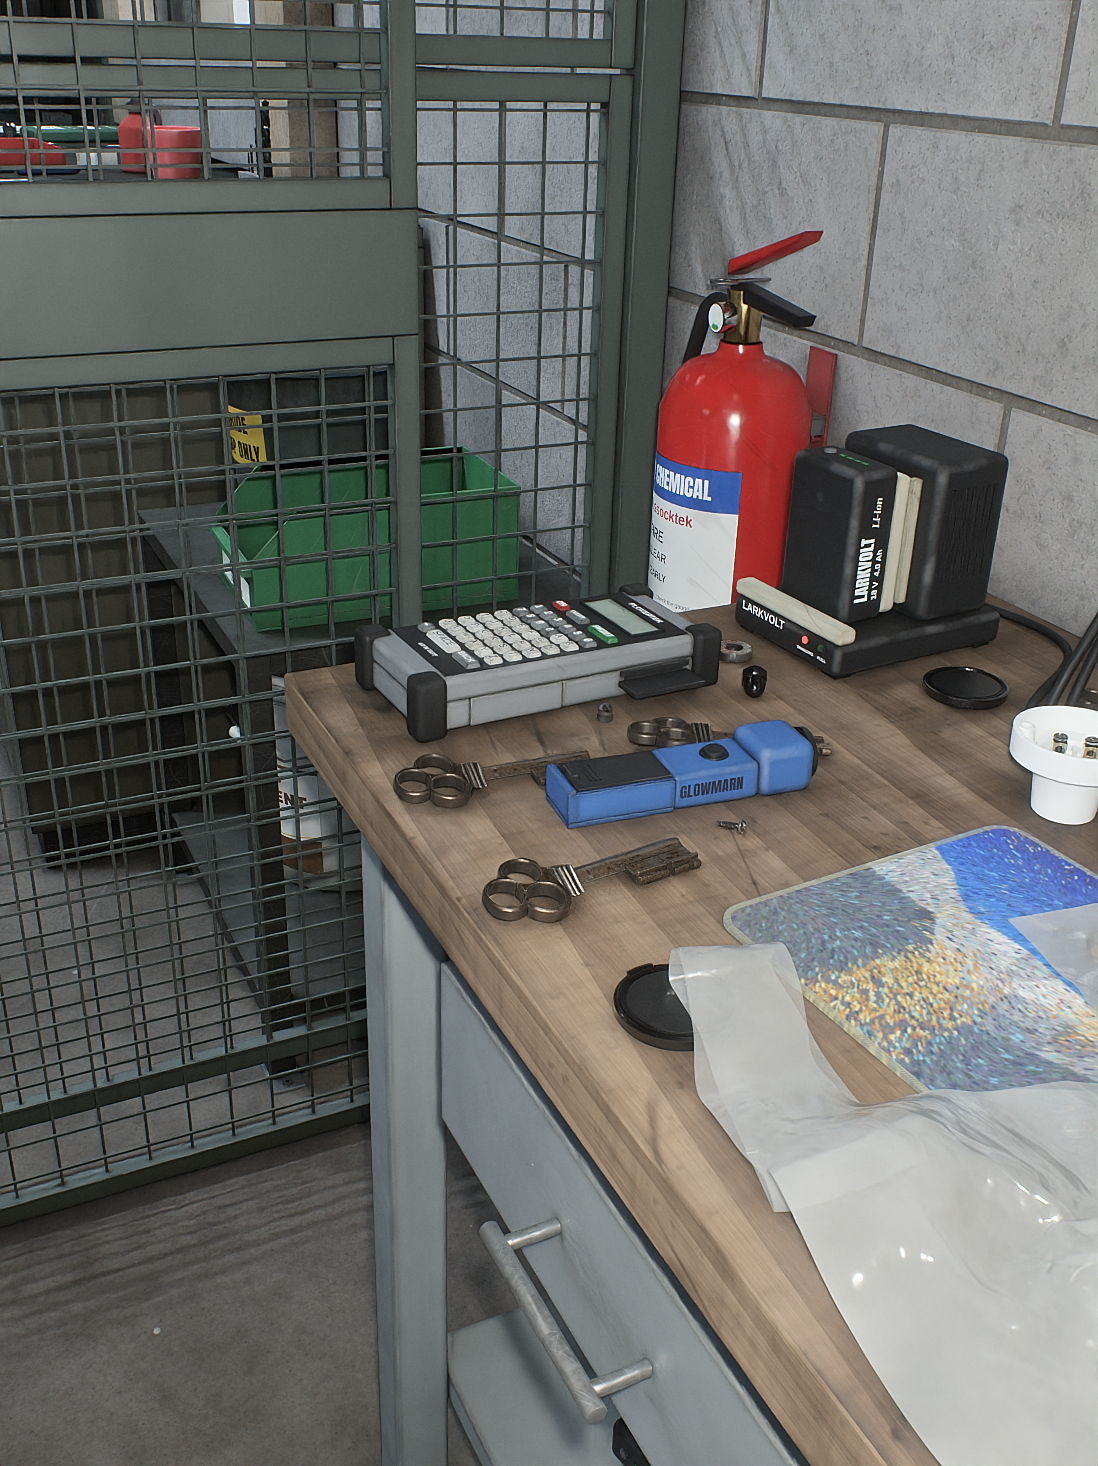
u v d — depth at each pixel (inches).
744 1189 22.76
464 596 71.27
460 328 85.93
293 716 40.06
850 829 33.24
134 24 48.30
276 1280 63.68
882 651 41.21
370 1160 70.59
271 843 69.60
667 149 60.95
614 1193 28.48
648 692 38.26
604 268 62.47
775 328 57.33
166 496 87.13
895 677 41.28
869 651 40.94
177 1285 63.27
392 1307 47.96
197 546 78.38
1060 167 42.75
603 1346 29.76
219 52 52.29
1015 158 44.29
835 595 41.27
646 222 61.90
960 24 45.45
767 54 54.60
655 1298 26.92
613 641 38.71
